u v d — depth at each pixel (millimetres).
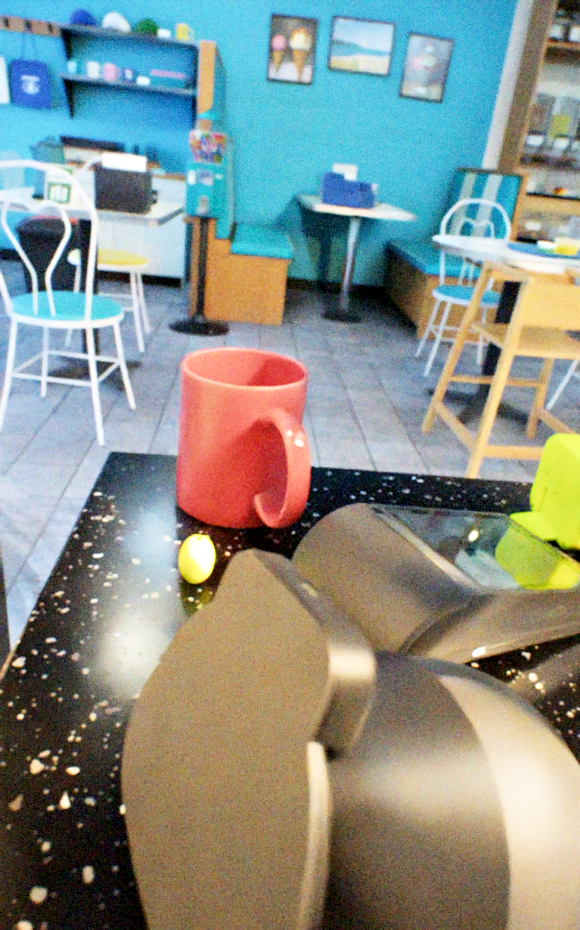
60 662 289
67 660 290
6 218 4973
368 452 2446
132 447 2256
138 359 3172
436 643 275
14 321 2121
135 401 2656
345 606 293
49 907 197
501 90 4774
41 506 1839
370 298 5328
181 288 4829
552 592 308
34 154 2596
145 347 3373
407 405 2983
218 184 3410
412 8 4525
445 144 4911
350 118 4801
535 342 2250
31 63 4499
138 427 2419
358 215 4220
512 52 4673
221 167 3375
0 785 232
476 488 499
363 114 4795
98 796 232
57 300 2209
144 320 3548
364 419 2756
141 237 3350
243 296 4027
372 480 491
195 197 3399
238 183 4953
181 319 3907
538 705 297
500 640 303
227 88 4676
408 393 3147
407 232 5174
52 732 255
